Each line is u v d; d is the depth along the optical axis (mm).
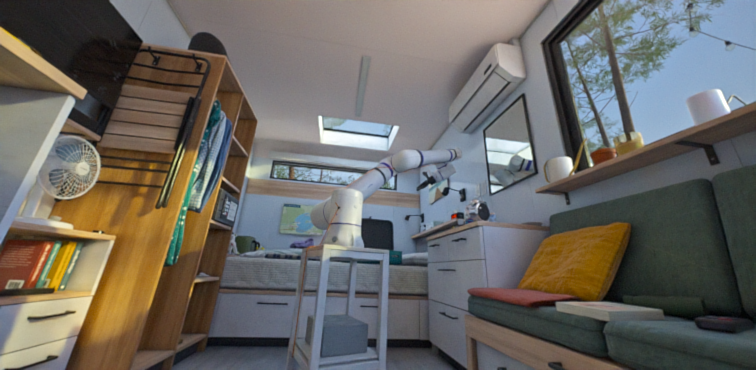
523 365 769
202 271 1707
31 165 550
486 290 983
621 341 507
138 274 1083
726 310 648
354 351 978
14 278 853
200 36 1545
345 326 986
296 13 1701
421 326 1866
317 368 852
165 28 1663
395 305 1881
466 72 2125
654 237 831
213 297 1670
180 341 1368
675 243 776
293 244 2767
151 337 1278
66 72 979
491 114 2060
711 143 793
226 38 1916
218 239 1784
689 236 750
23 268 865
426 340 1911
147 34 1525
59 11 936
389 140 3535
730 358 369
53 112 592
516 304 796
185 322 1603
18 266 865
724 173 719
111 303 1037
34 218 857
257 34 1870
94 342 990
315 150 3581
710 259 698
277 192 3390
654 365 452
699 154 828
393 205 3600
